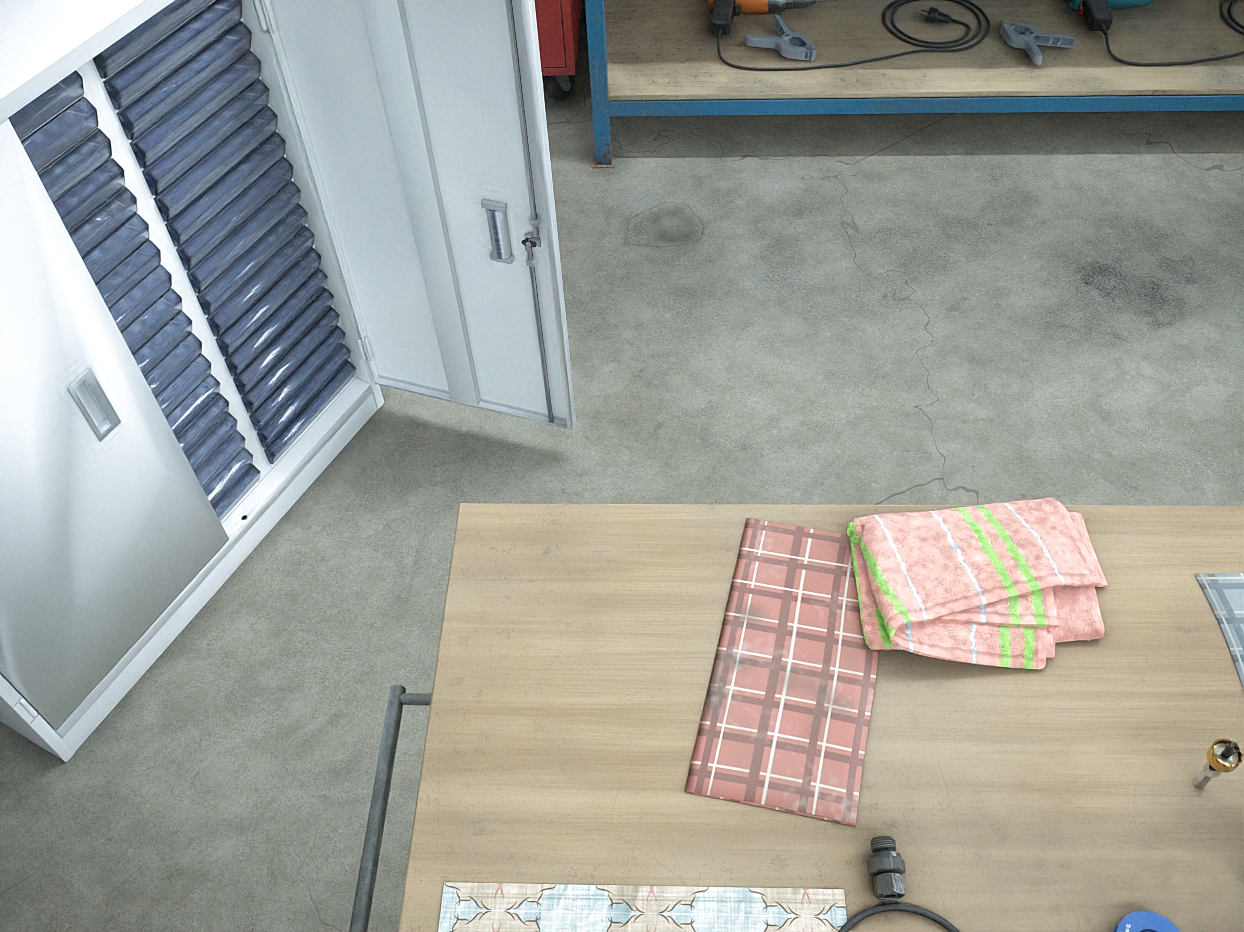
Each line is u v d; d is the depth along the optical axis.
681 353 2.461
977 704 1.049
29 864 1.819
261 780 1.894
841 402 2.361
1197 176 2.770
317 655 2.036
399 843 1.821
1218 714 1.034
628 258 2.653
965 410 2.337
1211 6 2.866
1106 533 1.159
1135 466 2.235
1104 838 0.969
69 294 1.576
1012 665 1.064
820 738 1.030
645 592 1.134
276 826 1.845
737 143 2.907
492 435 2.337
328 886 1.783
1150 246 2.622
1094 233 2.655
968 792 0.998
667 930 0.933
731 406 2.364
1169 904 0.934
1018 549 1.113
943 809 0.989
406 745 1.924
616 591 1.136
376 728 1.945
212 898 1.777
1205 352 2.414
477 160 1.804
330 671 2.015
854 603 1.115
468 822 0.996
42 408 1.607
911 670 1.072
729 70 2.759
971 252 2.628
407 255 2.026
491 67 1.659
